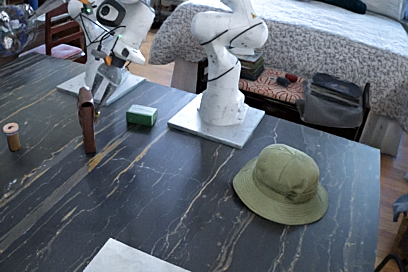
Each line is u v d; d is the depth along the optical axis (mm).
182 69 2955
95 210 869
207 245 807
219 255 784
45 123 1196
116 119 1257
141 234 818
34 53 1792
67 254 741
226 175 1037
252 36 1071
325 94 2032
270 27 2420
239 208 922
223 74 1148
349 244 829
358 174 1089
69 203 879
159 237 816
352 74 2303
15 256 710
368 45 2202
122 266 733
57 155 1047
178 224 857
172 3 4925
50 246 753
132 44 1011
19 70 1586
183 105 1389
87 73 1424
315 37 2316
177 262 758
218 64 1138
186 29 2689
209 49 1120
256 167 955
